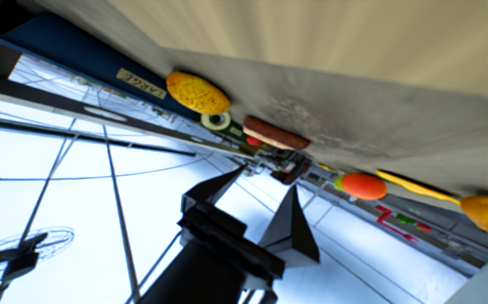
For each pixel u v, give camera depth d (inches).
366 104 2.25
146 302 2.63
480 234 40.87
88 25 4.52
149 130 11.83
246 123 7.29
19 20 6.56
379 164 5.62
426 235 61.04
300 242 3.47
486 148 2.03
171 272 3.09
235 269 3.25
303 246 3.40
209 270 3.05
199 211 3.78
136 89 7.22
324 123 3.83
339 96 2.36
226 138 152.65
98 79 6.07
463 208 3.80
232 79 3.67
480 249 41.39
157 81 7.81
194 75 4.80
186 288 2.73
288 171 15.58
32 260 33.52
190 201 3.96
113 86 6.52
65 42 5.10
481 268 51.01
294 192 5.25
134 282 26.09
